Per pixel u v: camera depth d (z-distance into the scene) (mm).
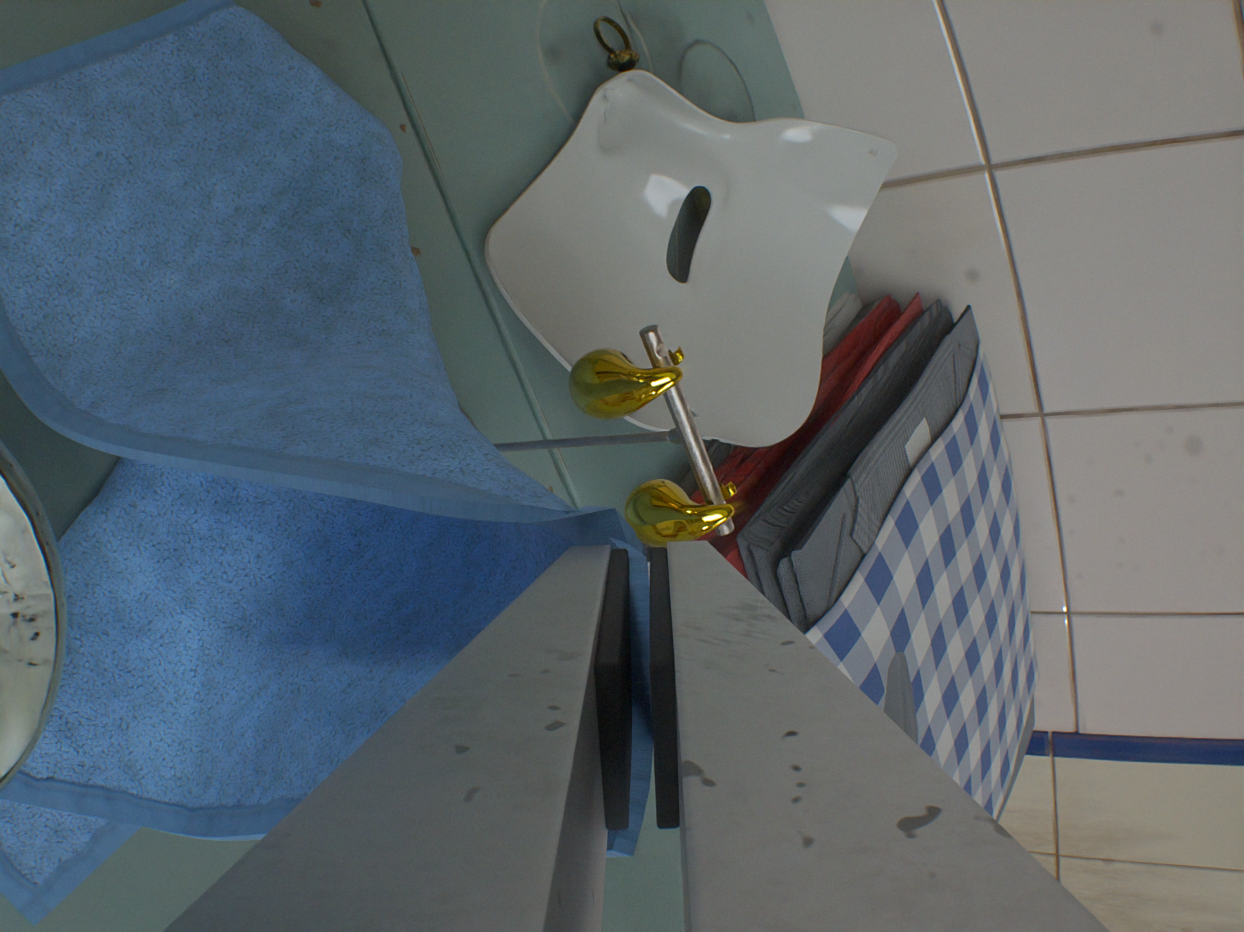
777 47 455
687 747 52
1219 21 328
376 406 150
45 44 168
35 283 169
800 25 452
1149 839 608
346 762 51
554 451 309
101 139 180
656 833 344
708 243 351
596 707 70
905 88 440
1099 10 359
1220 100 347
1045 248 444
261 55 207
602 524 104
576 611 78
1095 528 512
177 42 193
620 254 330
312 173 218
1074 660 570
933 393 406
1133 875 637
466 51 278
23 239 166
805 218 365
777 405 340
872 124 462
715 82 401
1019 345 482
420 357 211
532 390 300
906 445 374
